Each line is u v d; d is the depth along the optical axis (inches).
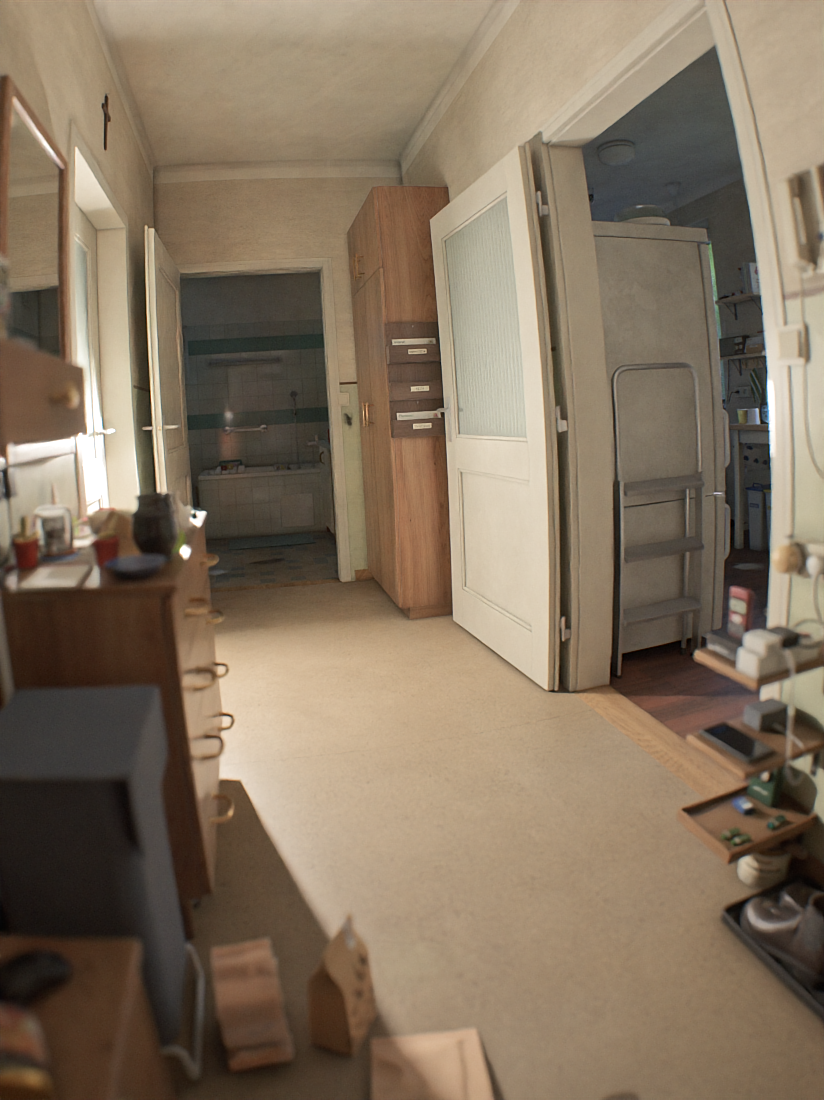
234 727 79.59
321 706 85.05
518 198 82.73
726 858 36.28
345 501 152.73
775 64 38.78
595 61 64.09
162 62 98.96
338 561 154.64
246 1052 28.57
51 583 38.80
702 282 90.23
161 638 39.58
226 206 148.80
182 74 103.88
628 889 41.83
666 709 71.78
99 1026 18.12
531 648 86.97
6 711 32.50
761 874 37.73
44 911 25.87
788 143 39.45
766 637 36.55
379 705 84.13
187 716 40.44
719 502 90.41
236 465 240.44
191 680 45.08
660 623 89.34
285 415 249.40
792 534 41.37
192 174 147.71
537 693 82.57
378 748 72.07
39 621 38.60
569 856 47.68
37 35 54.84
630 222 91.81
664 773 57.83
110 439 107.34
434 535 120.80
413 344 117.46
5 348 24.40
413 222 119.78
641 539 88.63
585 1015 30.14
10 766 26.41
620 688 80.14
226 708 85.58
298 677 95.99
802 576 40.47
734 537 155.79
